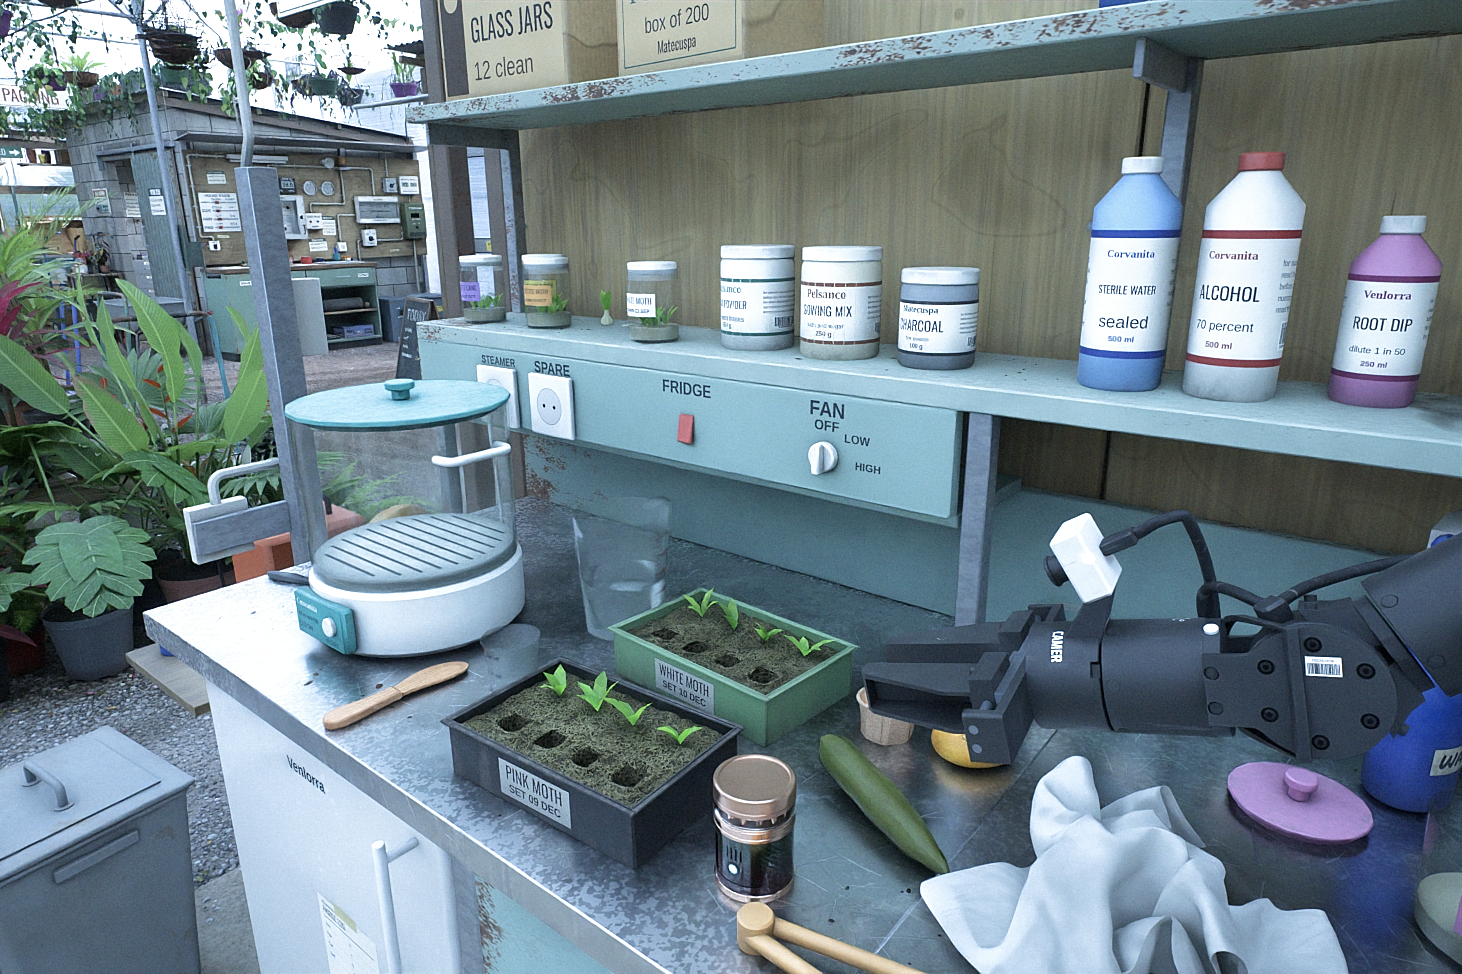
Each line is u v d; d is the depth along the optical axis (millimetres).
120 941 1479
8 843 1362
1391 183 810
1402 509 859
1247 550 896
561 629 1104
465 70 1250
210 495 1595
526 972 782
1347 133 822
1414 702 389
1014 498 1039
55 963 1398
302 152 9680
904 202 1110
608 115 1255
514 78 1195
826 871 693
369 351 9605
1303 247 862
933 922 643
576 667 898
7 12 5201
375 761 839
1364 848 713
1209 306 754
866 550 1186
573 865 702
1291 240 721
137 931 1500
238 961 1728
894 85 987
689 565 1301
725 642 965
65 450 2785
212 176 8948
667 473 1390
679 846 722
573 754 769
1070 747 851
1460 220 786
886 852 713
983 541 881
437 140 1350
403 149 10351
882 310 1162
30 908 1350
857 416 926
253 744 1111
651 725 812
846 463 948
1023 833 734
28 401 2857
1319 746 392
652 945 625
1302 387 820
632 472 1440
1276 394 790
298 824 1074
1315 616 408
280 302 1577
